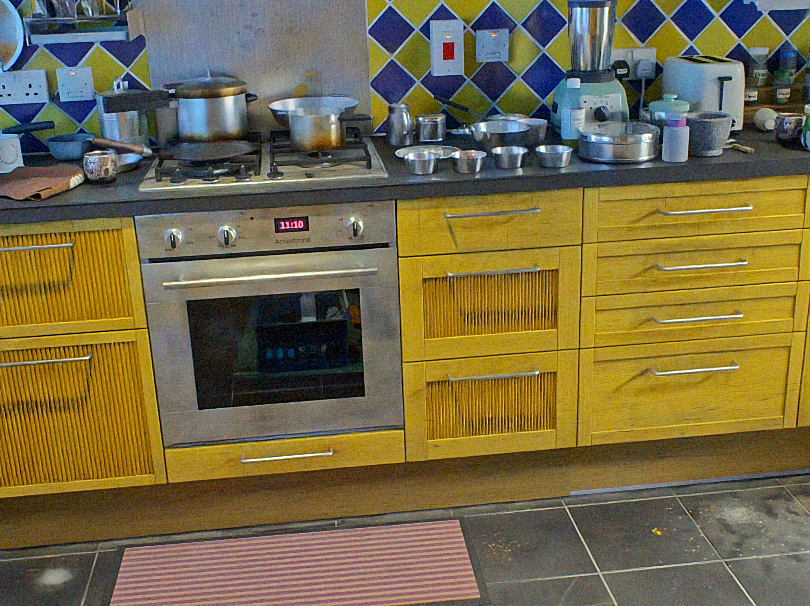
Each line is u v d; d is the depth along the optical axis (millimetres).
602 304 2518
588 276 2488
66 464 2488
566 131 2610
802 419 2699
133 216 2315
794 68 2998
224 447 2522
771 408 2682
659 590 2348
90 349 2399
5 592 2427
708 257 2516
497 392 2570
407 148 2654
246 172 2472
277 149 2512
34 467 2481
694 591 2340
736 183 2455
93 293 2356
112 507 2598
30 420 2439
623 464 2748
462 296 2470
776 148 2556
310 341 2457
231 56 2790
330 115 2440
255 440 2545
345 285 2420
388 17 2809
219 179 2408
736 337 2595
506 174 2381
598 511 2678
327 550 2538
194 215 2320
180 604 2350
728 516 2633
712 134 2452
